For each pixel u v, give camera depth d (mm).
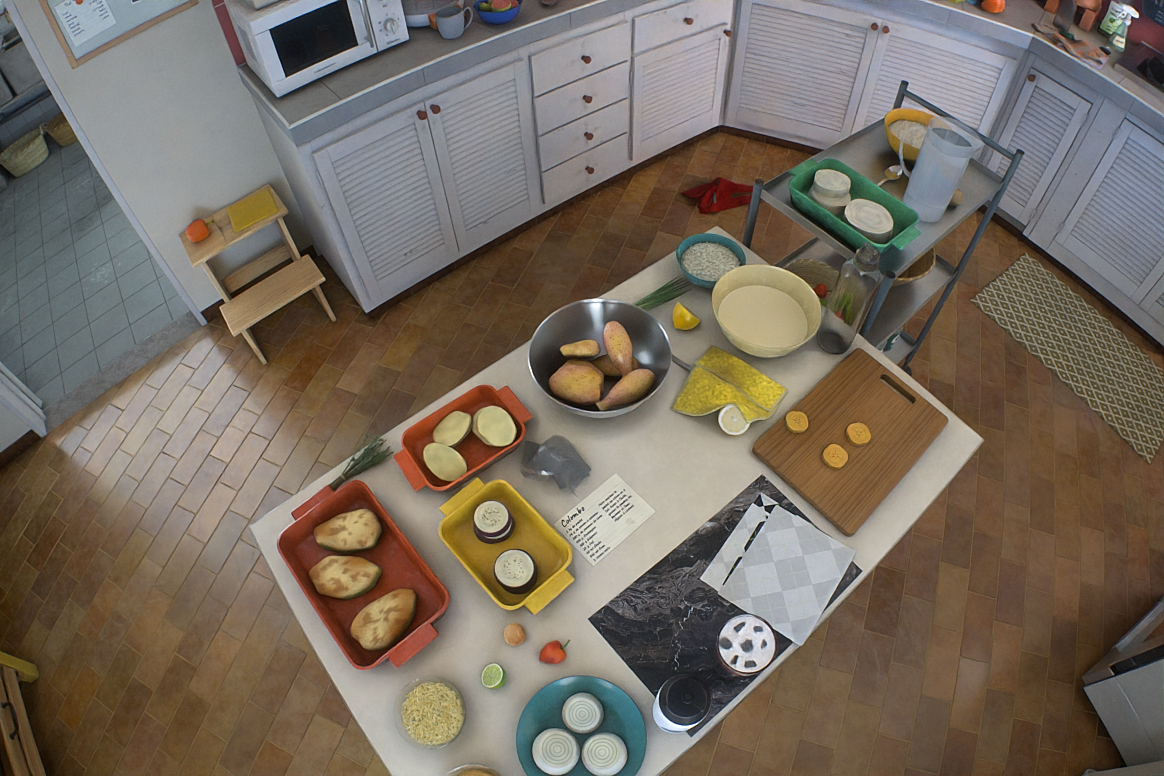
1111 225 2205
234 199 2183
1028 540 1871
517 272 2539
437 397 2219
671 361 1318
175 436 2144
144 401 2235
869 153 1556
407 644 960
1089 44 1952
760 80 2735
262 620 1780
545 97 2207
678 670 984
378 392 2235
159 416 2194
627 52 2296
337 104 1644
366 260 2181
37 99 3338
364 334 2384
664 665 989
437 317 2422
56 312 2538
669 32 2353
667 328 1366
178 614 1777
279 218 2142
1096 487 1960
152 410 2210
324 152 1783
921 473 1165
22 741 1344
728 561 1081
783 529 1108
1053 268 2564
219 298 2416
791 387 1279
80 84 1507
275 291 2214
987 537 1884
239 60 1832
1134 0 1968
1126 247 2196
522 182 2439
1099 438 2070
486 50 1842
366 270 2211
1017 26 2019
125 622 1751
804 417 1208
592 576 1075
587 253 2590
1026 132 2317
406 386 2247
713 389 1259
